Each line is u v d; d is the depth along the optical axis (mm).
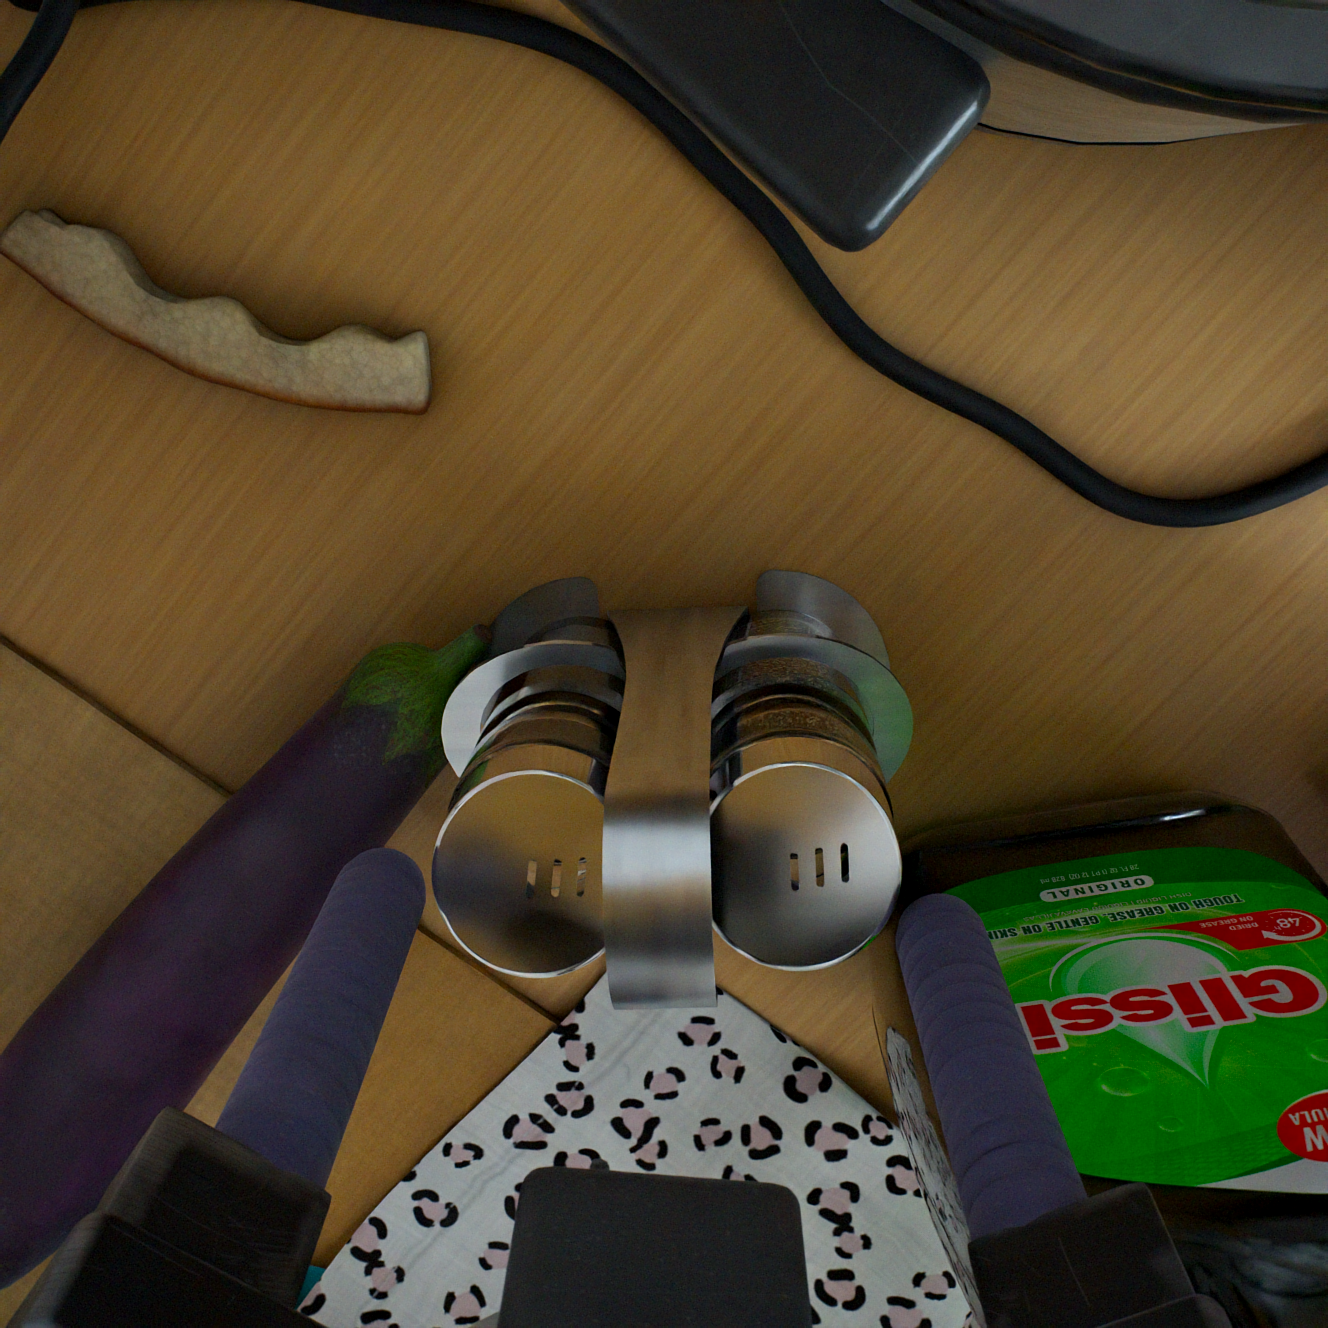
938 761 385
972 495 363
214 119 340
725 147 229
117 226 348
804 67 221
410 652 349
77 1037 365
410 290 351
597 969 407
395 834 396
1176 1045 285
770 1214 161
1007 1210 194
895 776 387
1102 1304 174
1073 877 355
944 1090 225
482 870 274
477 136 340
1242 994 297
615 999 255
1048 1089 279
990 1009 236
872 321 351
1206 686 377
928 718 381
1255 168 338
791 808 271
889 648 376
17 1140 370
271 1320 163
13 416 363
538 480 365
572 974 407
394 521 369
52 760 388
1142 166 338
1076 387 354
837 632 374
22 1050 372
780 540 368
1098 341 351
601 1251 154
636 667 325
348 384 347
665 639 345
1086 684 377
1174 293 347
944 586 370
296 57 336
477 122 339
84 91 339
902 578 370
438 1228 428
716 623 356
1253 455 358
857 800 270
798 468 362
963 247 345
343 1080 211
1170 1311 164
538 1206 159
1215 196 340
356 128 340
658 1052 410
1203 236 343
